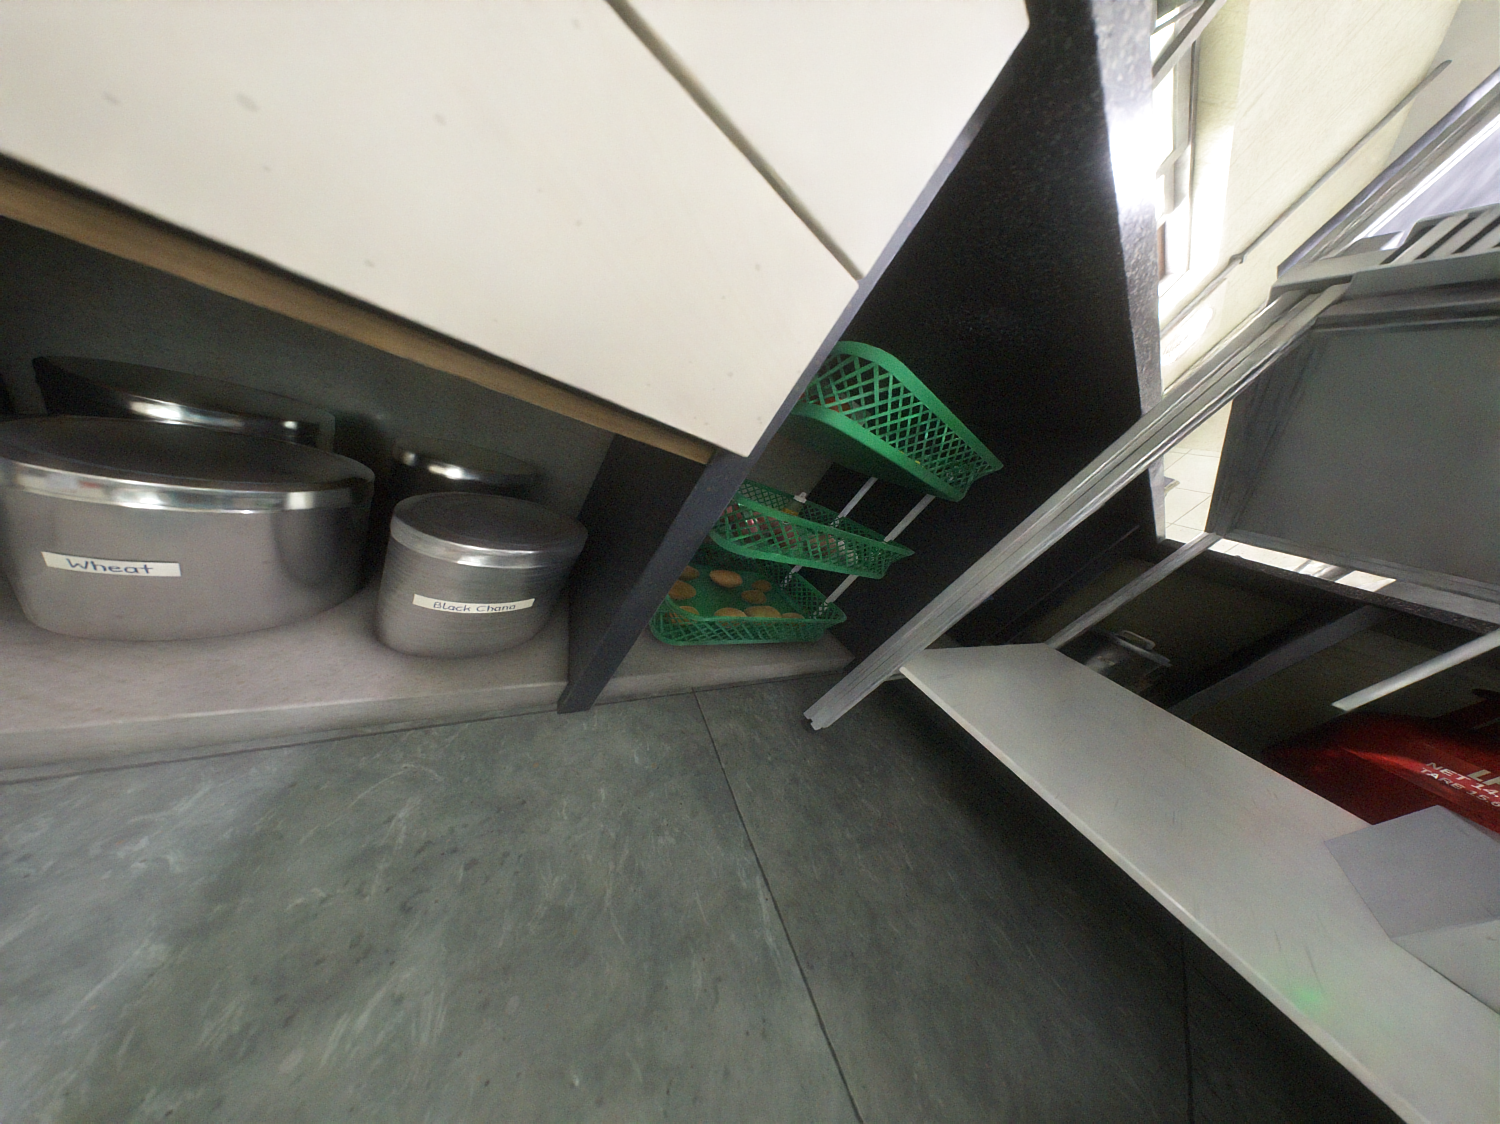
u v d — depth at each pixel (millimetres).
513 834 282
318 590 331
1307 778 852
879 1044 251
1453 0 821
